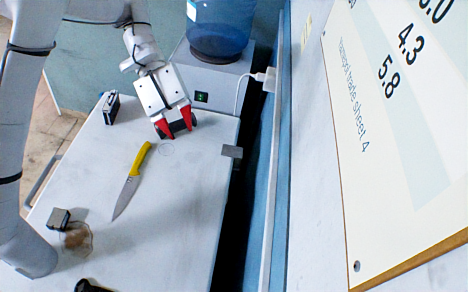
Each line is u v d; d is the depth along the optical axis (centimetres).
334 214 30.1
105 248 75.2
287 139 64.1
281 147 69.2
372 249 20.1
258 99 174.7
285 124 70.1
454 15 15.6
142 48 61.9
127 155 96.2
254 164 121.4
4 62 34.4
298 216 43.2
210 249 80.3
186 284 73.0
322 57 47.6
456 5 15.5
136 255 75.7
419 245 15.2
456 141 14.0
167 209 86.1
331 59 40.2
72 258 71.7
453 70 15.0
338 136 32.2
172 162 97.3
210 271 76.4
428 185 15.6
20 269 60.0
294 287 37.0
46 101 218.7
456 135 14.1
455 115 14.4
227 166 99.8
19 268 59.6
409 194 17.3
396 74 21.6
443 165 14.7
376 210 20.9
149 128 105.3
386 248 18.3
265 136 104.3
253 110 182.8
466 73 14.0
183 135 105.6
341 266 25.5
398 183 18.8
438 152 15.3
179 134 105.6
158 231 81.2
